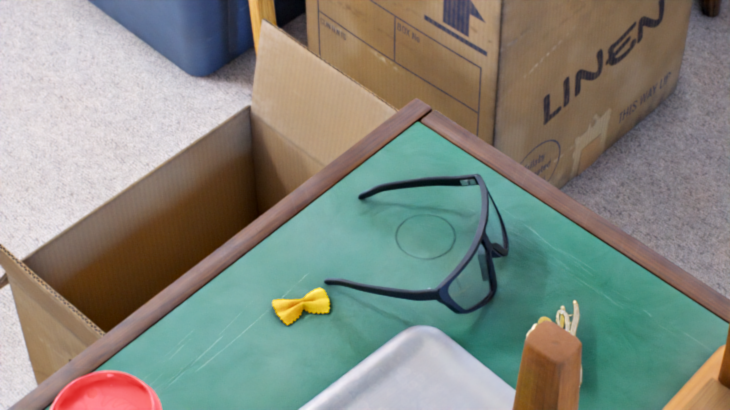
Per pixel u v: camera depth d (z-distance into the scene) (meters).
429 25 2.216
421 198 1.576
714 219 2.477
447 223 1.556
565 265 1.521
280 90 2.181
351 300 1.495
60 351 2.065
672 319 1.480
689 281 1.507
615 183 2.526
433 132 1.634
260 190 2.352
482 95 2.223
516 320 1.479
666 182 2.527
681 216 2.481
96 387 1.017
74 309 1.839
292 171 2.252
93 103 2.642
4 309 2.366
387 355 1.438
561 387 0.994
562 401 1.004
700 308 1.488
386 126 1.638
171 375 1.440
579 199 2.504
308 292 1.501
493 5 2.101
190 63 2.655
